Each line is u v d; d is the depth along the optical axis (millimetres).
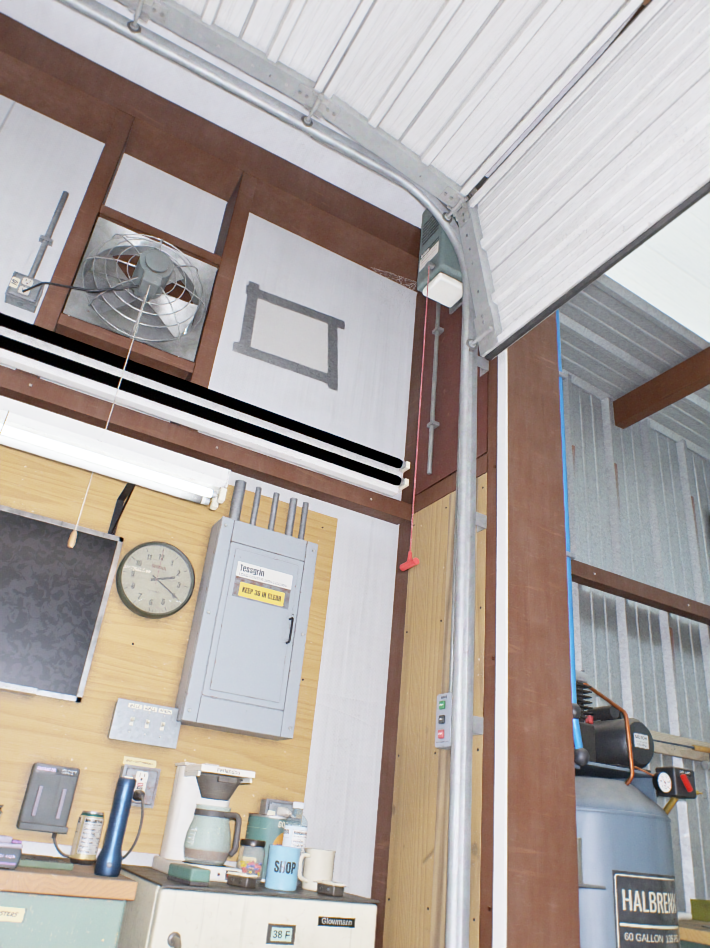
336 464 2471
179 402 2236
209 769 1801
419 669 2268
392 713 2504
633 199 1908
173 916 1479
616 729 2447
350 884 2280
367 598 2713
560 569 2151
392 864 2077
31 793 1862
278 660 2263
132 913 1622
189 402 2255
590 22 1989
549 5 1964
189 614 2299
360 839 2350
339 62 2262
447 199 2548
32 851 1891
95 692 2076
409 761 2162
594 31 2006
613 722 2495
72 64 2678
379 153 2469
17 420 1803
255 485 2657
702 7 1768
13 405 1802
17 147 2673
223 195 3040
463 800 1793
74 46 2691
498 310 2374
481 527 2195
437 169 2499
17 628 2024
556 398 2444
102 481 2318
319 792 2342
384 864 2271
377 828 2368
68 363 2101
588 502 3565
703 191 1696
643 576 3574
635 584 3174
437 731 2008
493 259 2425
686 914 2776
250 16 2177
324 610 2544
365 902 1729
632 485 3801
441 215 2588
